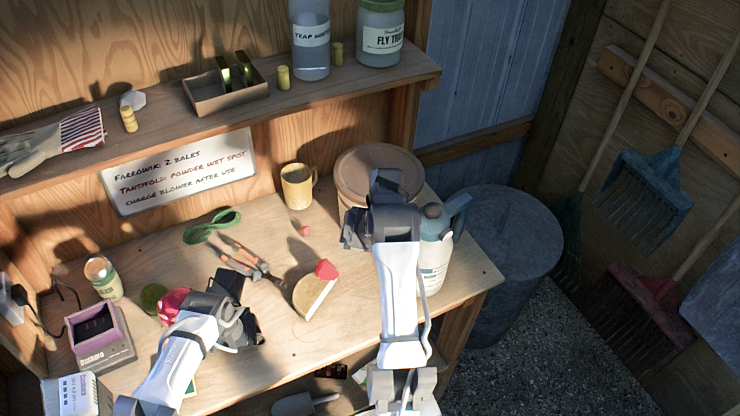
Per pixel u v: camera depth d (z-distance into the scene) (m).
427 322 0.690
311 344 1.106
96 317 1.076
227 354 1.079
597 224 1.905
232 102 0.952
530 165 2.167
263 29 1.044
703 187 1.414
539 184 2.155
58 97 0.921
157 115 0.939
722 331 1.393
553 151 2.002
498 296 1.675
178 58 0.997
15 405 1.308
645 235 1.570
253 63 1.073
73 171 0.829
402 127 1.362
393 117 1.391
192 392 0.994
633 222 1.729
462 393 1.910
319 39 0.959
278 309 1.163
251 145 1.251
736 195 1.236
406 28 1.162
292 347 1.099
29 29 0.802
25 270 1.064
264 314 1.152
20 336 0.935
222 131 0.929
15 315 0.898
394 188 0.772
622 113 1.616
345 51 1.119
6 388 1.325
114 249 1.257
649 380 1.714
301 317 1.151
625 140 1.644
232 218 1.344
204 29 0.980
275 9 1.023
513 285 1.593
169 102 0.969
